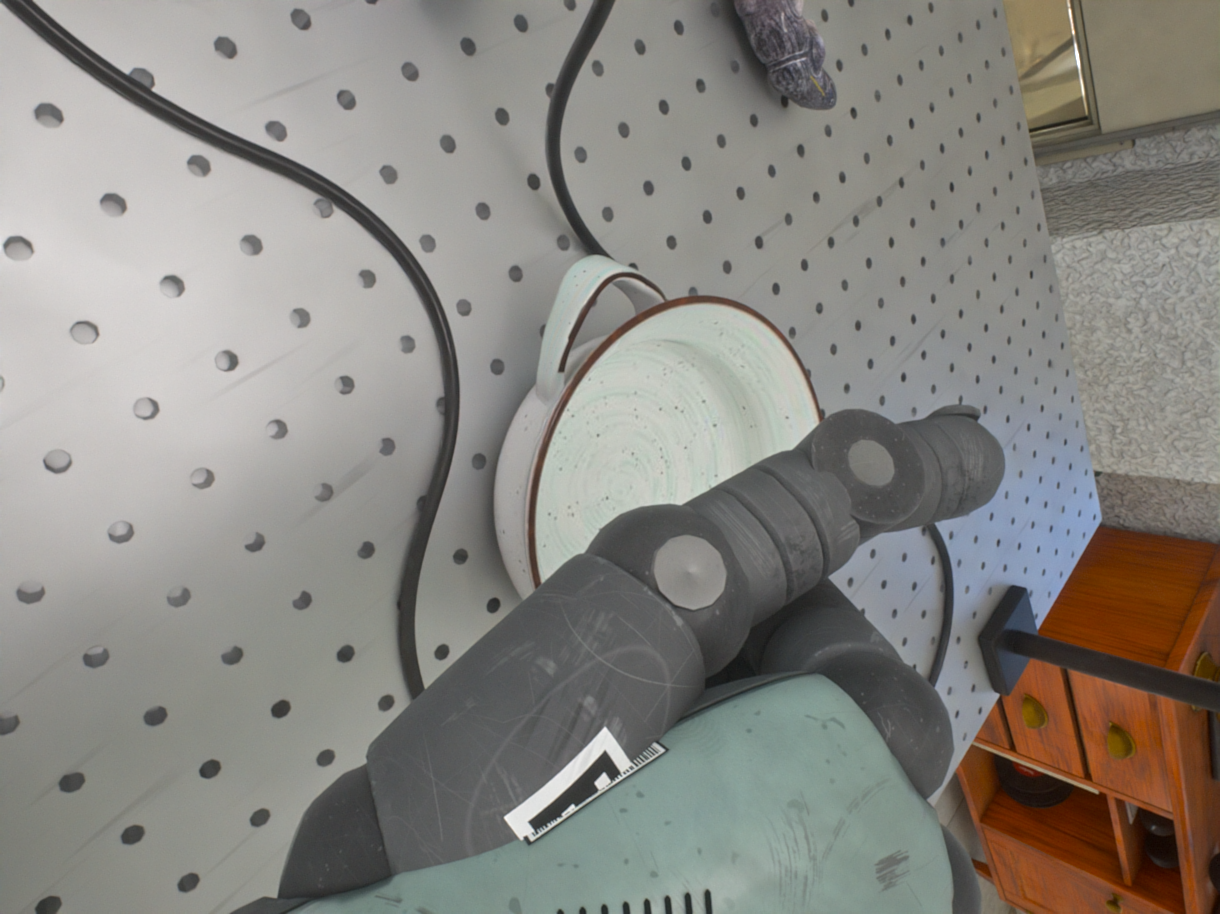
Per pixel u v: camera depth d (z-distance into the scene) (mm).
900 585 466
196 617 223
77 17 193
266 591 235
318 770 250
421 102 252
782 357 296
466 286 268
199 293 216
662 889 85
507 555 261
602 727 97
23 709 199
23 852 201
